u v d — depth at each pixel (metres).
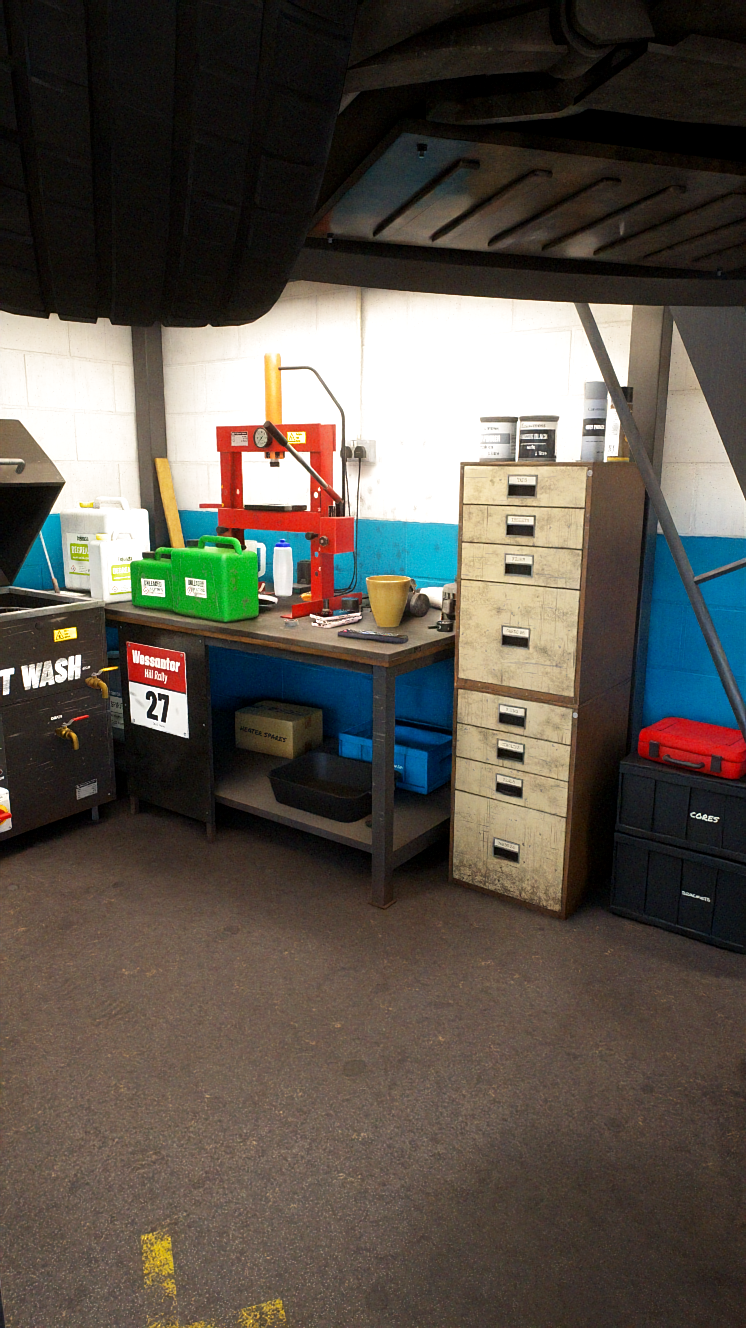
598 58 0.692
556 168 1.064
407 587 2.807
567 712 2.463
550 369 2.965
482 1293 1.424
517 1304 1.405
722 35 0.726
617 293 1.710
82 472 3.902
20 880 2.825
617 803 2.548
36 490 3.214
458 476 3.255
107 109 0.441
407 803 3.044
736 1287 1.436
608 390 2.193
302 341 3.580
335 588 3.709
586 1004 2.189
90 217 0.496
